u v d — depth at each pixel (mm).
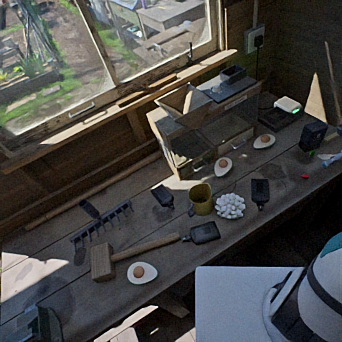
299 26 937
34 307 714
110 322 686
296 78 1079
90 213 821
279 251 1475
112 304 717
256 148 941
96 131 978
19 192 990
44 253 893
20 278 848
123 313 693
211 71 1063
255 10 887
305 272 357
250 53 1023
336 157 645
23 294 806
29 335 604
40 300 779
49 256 879
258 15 927
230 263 1498
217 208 772
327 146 902
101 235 884
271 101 1147
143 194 963
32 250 914
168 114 762
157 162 1062
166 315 1396
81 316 716
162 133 780
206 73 1057
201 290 512
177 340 1305
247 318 461
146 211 906
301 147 914
